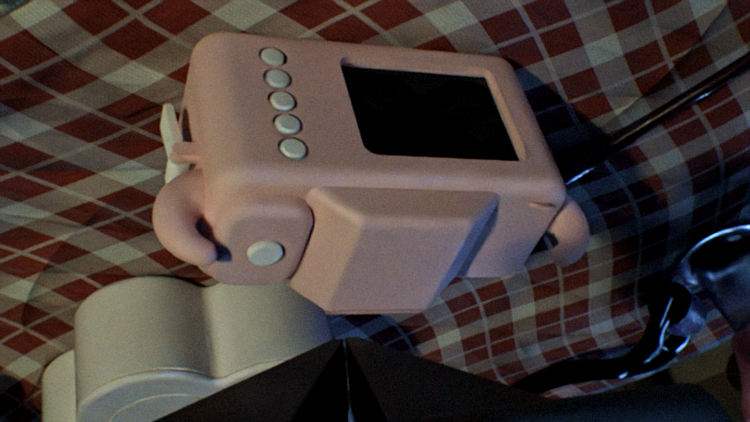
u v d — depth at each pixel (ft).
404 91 0.879
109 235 1.040
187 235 0.751
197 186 0.775
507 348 1.461
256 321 1.097
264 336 1.085
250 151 0.757
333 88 0.837
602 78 1.028
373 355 0.384
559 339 1.478
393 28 0.903
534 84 1.010
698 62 1.044
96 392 1.026
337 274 0.809
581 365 1.451
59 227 1.011
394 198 0.785
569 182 1.116
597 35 0.975
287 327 1.099
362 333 1.326
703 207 1.278
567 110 1.056
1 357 1.169
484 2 0.904
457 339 1.402
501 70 0.930
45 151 0.921
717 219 1.310
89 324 1.082
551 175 0.849
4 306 1.093
